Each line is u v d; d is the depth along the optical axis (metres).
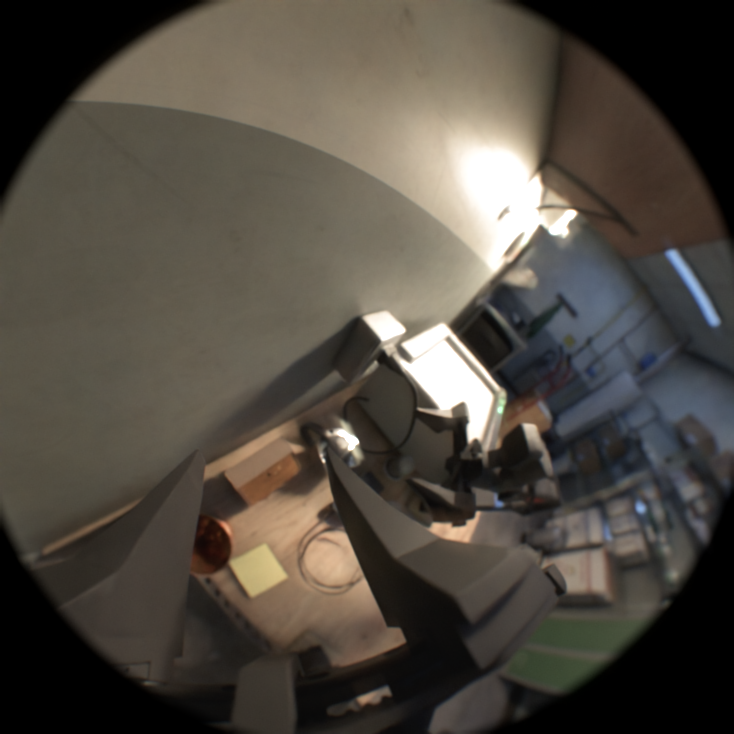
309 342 0.247
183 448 0.204
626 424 1.217
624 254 0.200
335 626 0.185
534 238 1.196
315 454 0.366
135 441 0.124
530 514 0.316
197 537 0.188
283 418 0.413
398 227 0.176
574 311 1.991
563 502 1.515
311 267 0.152
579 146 0.106
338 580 0.255
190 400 0.158
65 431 0.054
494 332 2.019
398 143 0.091
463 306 1.017
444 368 0.543
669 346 0.958
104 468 0.101
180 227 0.062
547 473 0.173
